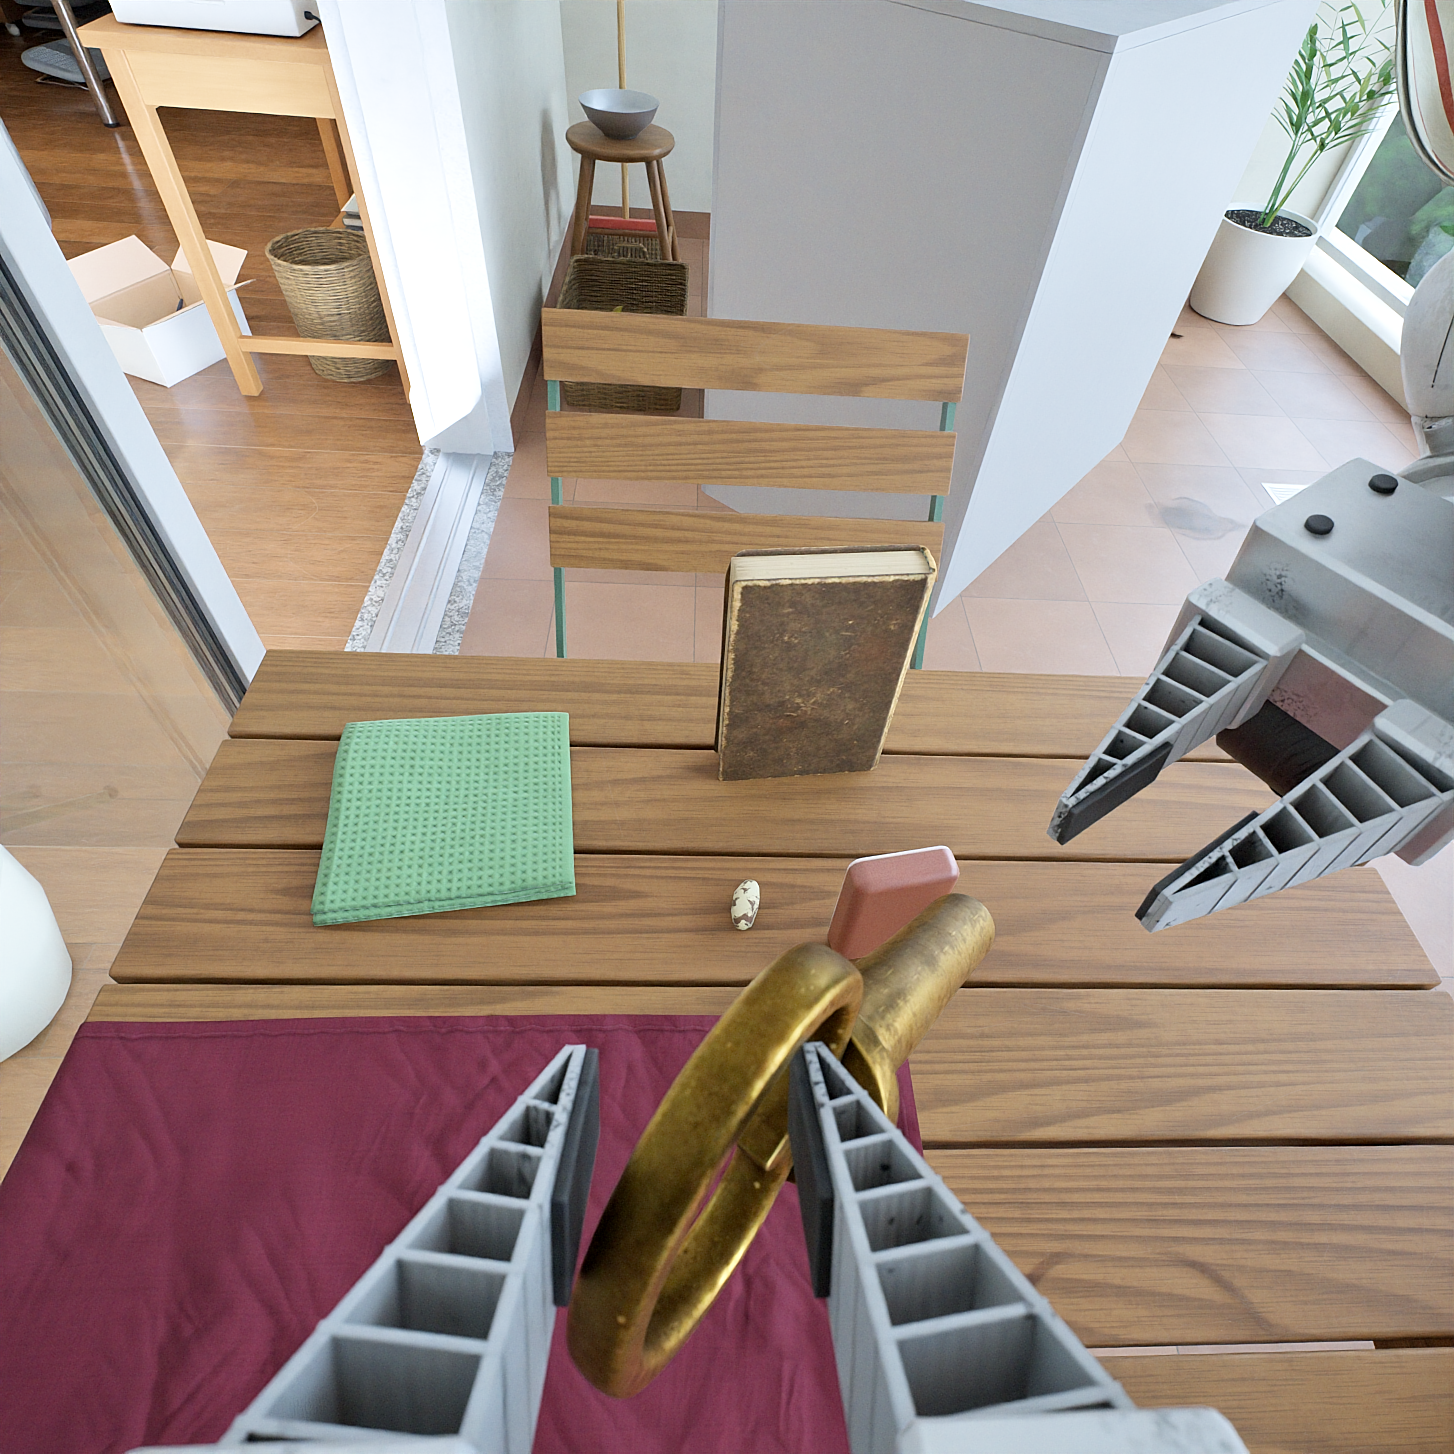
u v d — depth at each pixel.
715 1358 0.375
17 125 3.393
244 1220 0.396
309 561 1.811
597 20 2.644
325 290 2.309
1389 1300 0.409
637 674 0.644
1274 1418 0.376
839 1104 0.115
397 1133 0.425
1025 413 1.585
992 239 1.307
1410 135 2.009
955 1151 0.439
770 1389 0.369
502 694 0.621
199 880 0.507
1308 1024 0.498
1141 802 0.598
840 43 1.288
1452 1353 0.397
